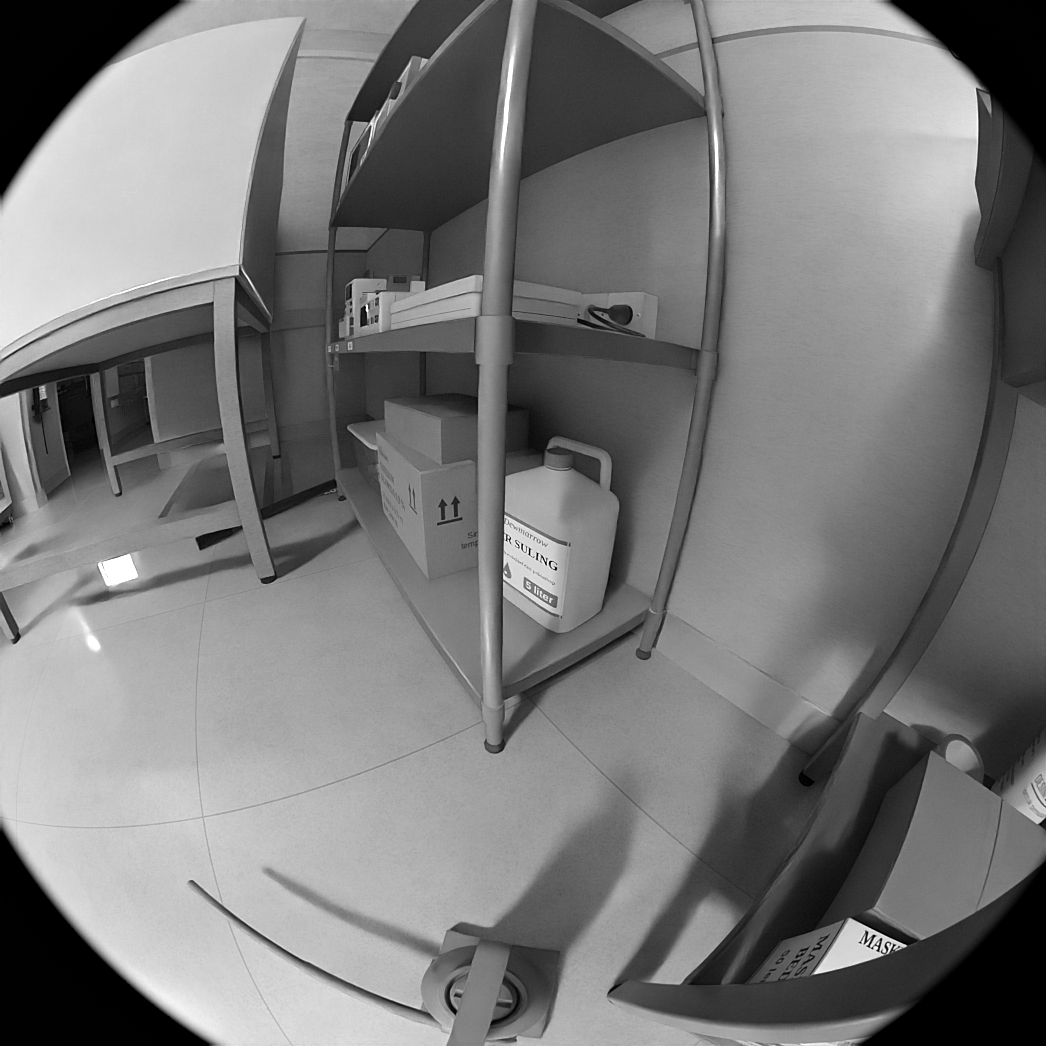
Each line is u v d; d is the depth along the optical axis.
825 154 0.244
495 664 0.423
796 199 0.316
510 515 0.599
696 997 0.077
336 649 0.664
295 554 0.957
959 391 0.230
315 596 0.804
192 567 0.818
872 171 0.204
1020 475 0.171
